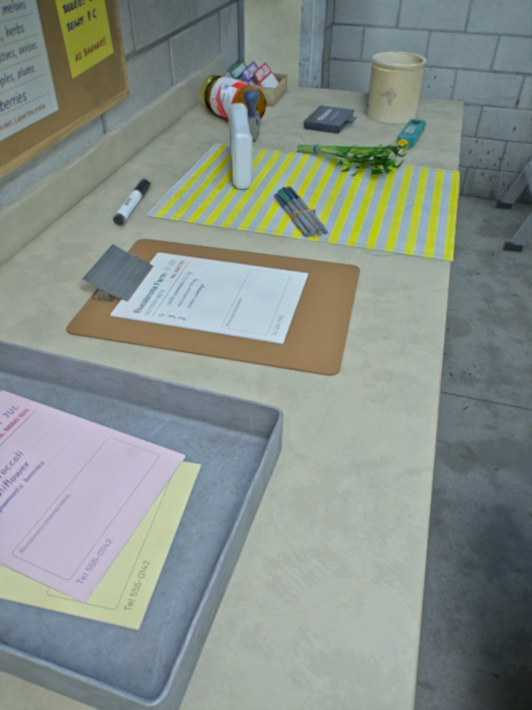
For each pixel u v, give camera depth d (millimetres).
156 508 477
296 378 608
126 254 760
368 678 384
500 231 2721
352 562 447
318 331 664
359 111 1271
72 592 419
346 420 562
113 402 572
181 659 345
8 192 789
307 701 373
